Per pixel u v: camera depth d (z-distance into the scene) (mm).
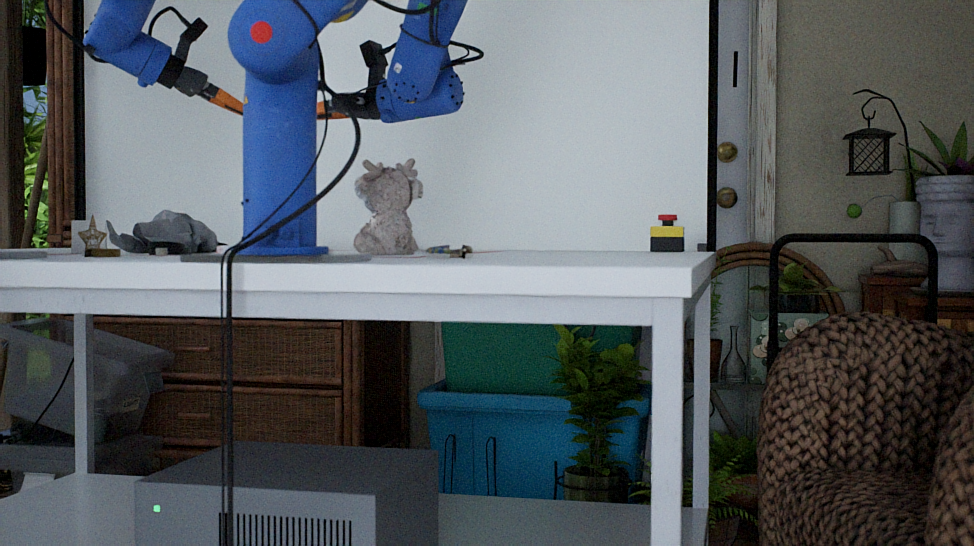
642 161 2453
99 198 2754
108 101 2739
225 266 1367
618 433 3082
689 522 2286
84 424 2736
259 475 1785
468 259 1613
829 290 3287
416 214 2573
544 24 2491
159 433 3292
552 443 3128
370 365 3260
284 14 1335
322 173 2621
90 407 2750
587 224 2485
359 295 1340
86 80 2750
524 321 1296
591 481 2845
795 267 3008
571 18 2477
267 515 1692
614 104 2462
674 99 2433
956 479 1510
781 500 2118
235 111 2007
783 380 2155
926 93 3271
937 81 3263
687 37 2422
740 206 3447
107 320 3306
